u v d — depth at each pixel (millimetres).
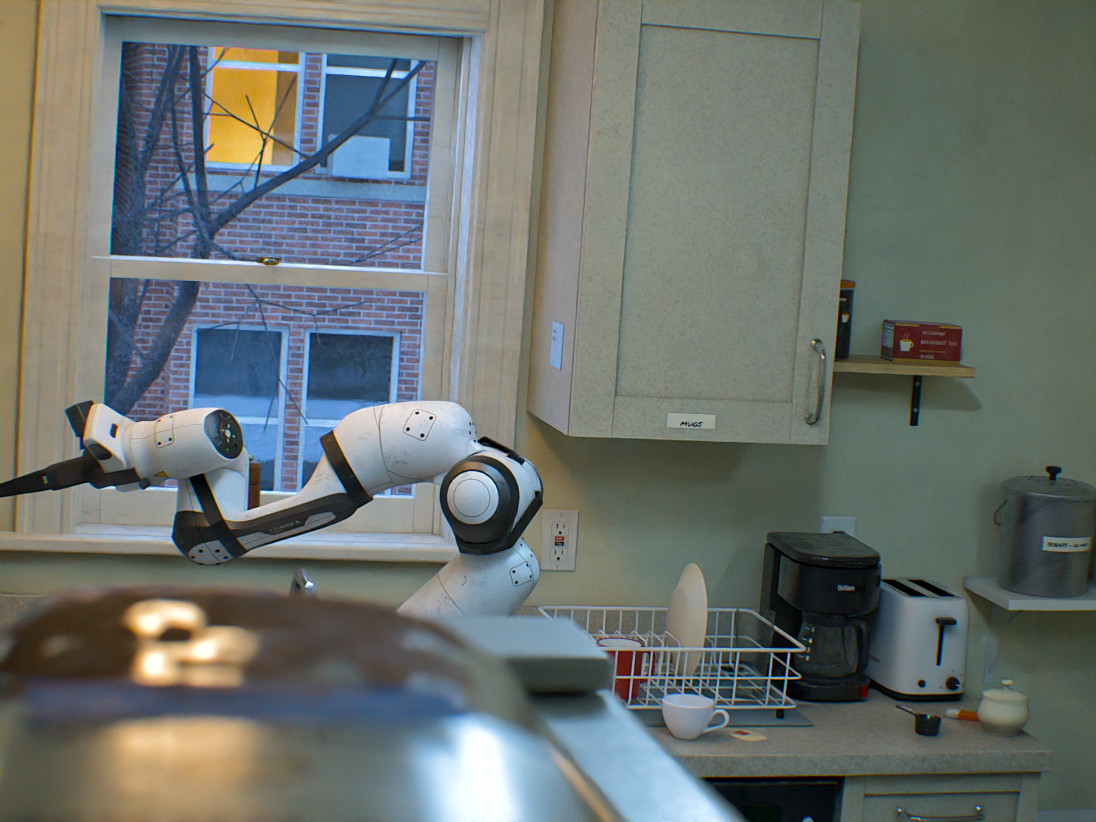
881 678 4050
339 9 3912
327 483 2969
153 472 2985
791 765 3615
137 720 335
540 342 4007
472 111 4035
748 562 4232
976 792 3733
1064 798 4456
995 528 4340
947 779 3708
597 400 3782
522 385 4089
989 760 3697
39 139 3817
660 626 4186
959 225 4242
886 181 4197
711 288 3810
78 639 395
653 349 3801
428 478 2982
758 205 3811
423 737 342
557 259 3909
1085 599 4180
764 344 3845
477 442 2989
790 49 3788
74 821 286
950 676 4005
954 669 4007
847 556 3943
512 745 354
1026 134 4250
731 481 4203
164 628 399
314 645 395
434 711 351
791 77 3795
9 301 3860
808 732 3754
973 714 3886
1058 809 4456
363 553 4016
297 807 298
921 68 4184
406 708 352
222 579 4009
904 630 3991
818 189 3823
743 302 3827
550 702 828
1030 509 4167
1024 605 4144
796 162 3816
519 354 4059
